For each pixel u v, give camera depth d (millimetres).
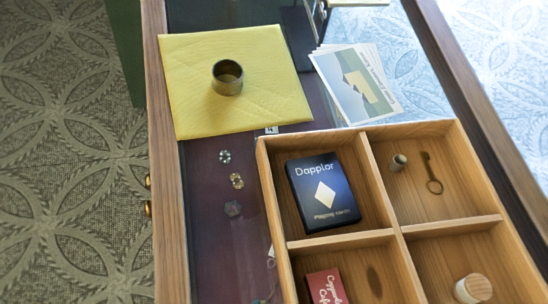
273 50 673
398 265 491
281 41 685
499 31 2190
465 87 671
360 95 637
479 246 530
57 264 1391
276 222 480
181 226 508
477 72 2028
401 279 488
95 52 1860
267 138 537
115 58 1855
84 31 1915
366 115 618
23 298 1334
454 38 726
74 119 1676
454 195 564
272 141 541
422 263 511
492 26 2205
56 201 1498
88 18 1958
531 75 2049
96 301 1346
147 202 778
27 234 1432
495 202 525
